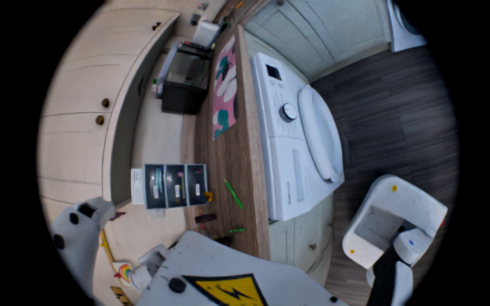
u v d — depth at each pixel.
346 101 0.751
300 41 0.528
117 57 0.235
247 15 0.353
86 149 0.183
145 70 0.491
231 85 0.383
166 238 0.559
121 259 0.310
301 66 0.754
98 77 0.188
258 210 0.273
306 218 0.448
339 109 0.810
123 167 0.401
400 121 0.402
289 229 0.363
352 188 0.726
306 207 0.324
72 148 0.129
